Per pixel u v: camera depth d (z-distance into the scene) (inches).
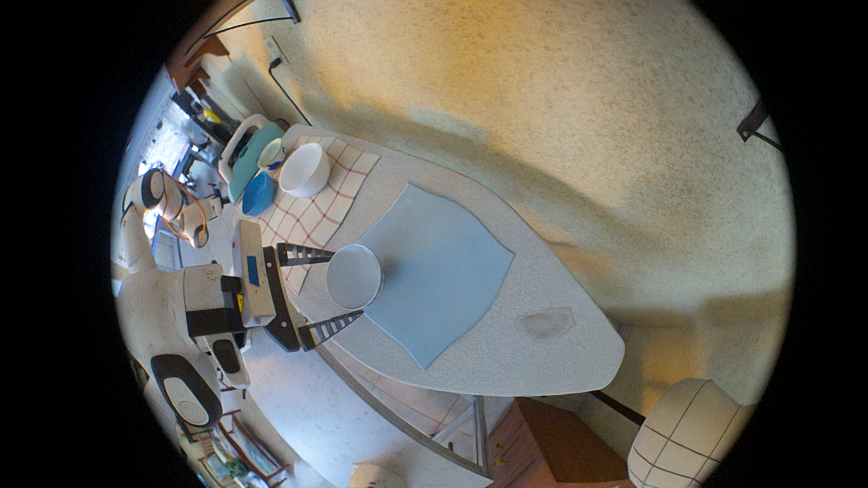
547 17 4.47
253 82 16.05
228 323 4.05
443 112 13.73
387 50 9.40
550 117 9.82
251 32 5.82
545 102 9.06
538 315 11.31
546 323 11.16
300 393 16.13
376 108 16.28
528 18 4.93
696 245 8.95
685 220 8.52
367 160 14.70
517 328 11.24
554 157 12.56
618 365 9.89
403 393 40.22
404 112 15.49
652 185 8.89
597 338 10.58
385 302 12.08
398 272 12.45
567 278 11.68
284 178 12.83
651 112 5.46
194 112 39.60
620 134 7.85
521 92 9.25
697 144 4.47
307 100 18.46
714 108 2.25
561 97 8.21
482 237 12.62
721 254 6.94
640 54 3.48
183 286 2.86
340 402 15.90
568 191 14.82
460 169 20.39
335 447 14.29
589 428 26.66
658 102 4.75
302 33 7.85
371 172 14.44
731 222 4.84
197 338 2.94
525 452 19.34
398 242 12.92
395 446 14.48
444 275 12.22
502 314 11.50
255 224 5.45
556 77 7.27
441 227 12.96
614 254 18.33
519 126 11.75
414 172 14.11
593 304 11.14
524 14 4.80
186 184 65.79
